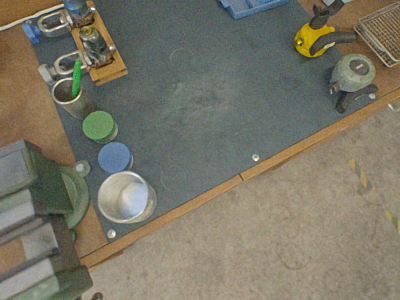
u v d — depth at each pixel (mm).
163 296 1172
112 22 558
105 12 566
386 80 531
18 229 272
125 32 549
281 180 1369
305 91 513
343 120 498
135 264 1213
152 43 542
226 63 530
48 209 330
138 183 438
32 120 479
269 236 1273
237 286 1195
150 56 531
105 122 442
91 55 464
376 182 1380
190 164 456
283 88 514
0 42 535
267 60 536
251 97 505
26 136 468
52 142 466
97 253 407
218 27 561
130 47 537
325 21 488
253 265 1226
